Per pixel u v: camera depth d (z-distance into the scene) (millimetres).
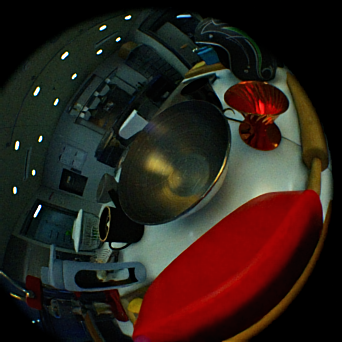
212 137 156
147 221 139
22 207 815
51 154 1531
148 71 1443
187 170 231
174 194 238
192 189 207
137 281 186
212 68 217
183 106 156
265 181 97
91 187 2433
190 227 183
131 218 146
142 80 1563
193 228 177
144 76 1466
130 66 1188
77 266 128
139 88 1551
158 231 239
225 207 145
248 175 124
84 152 1937
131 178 257
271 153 89
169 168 275
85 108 1151
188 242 173
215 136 146
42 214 1944
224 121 82
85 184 2413
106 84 1222
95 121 1701
